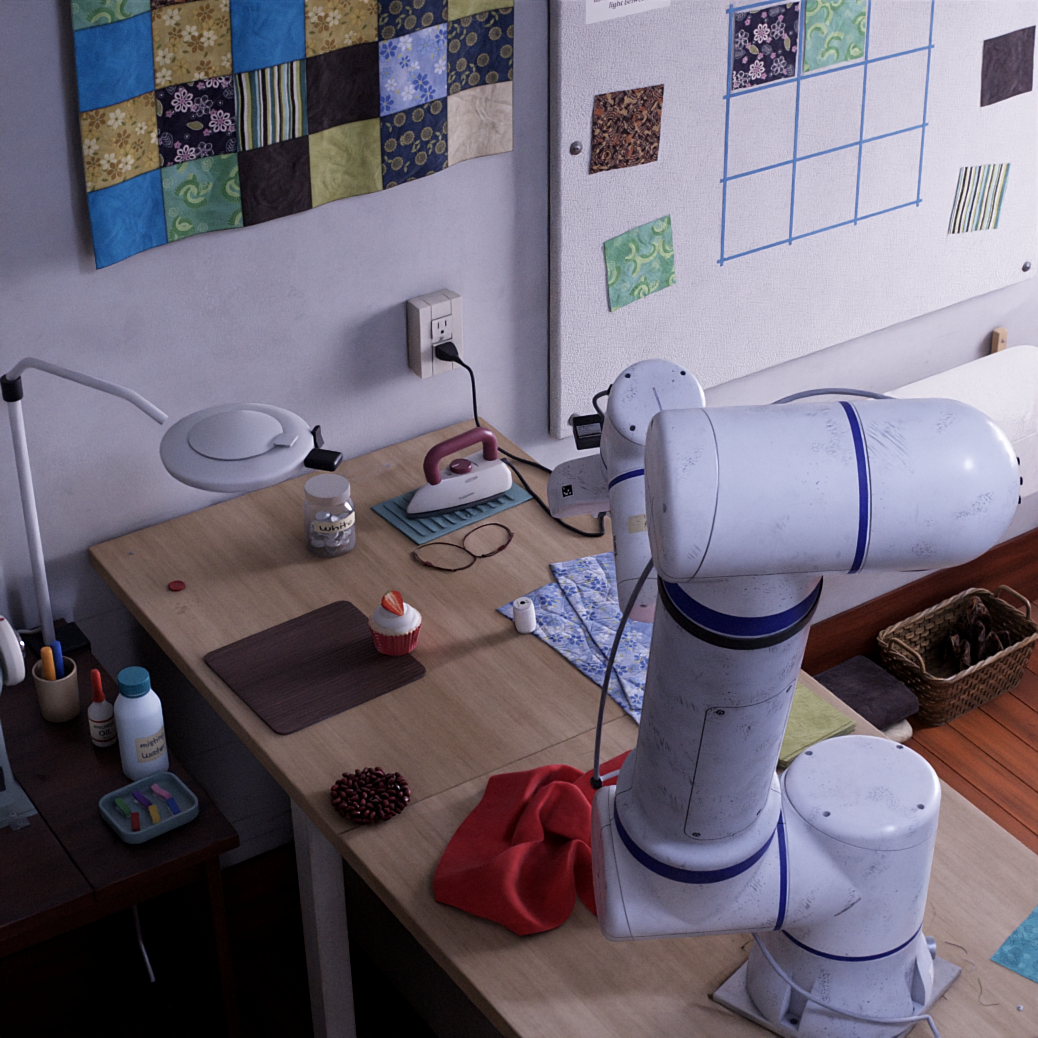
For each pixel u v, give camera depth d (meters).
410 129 2.968
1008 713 4.063
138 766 2.720
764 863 2.083
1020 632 4.133
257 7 2.743
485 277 3.213
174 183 2.806
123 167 2.744
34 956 3.305
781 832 2.097
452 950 2.344
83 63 2.644
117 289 2.868
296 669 2.770
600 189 3.217
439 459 3.038
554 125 3.129
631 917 2.093
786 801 2.115
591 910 2.393
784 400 1.825
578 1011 2.264
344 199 3.008
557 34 3.047
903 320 3.733
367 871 2.461
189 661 2.791
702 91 3.240
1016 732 4.013
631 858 2.060
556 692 2.734
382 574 2.957
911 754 2.159
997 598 4.164
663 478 1.614
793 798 2.112
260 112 2.818
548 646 2.816
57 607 3.048
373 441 3.237
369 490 3.137
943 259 3.720
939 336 3.856
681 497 1.604
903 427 1.631
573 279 3.268
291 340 3.068
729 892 2.068
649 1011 2.262
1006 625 4.303
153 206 2.804
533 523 3.061
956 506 1.620
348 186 2.965
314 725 2.679
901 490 1.615
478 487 3.078
